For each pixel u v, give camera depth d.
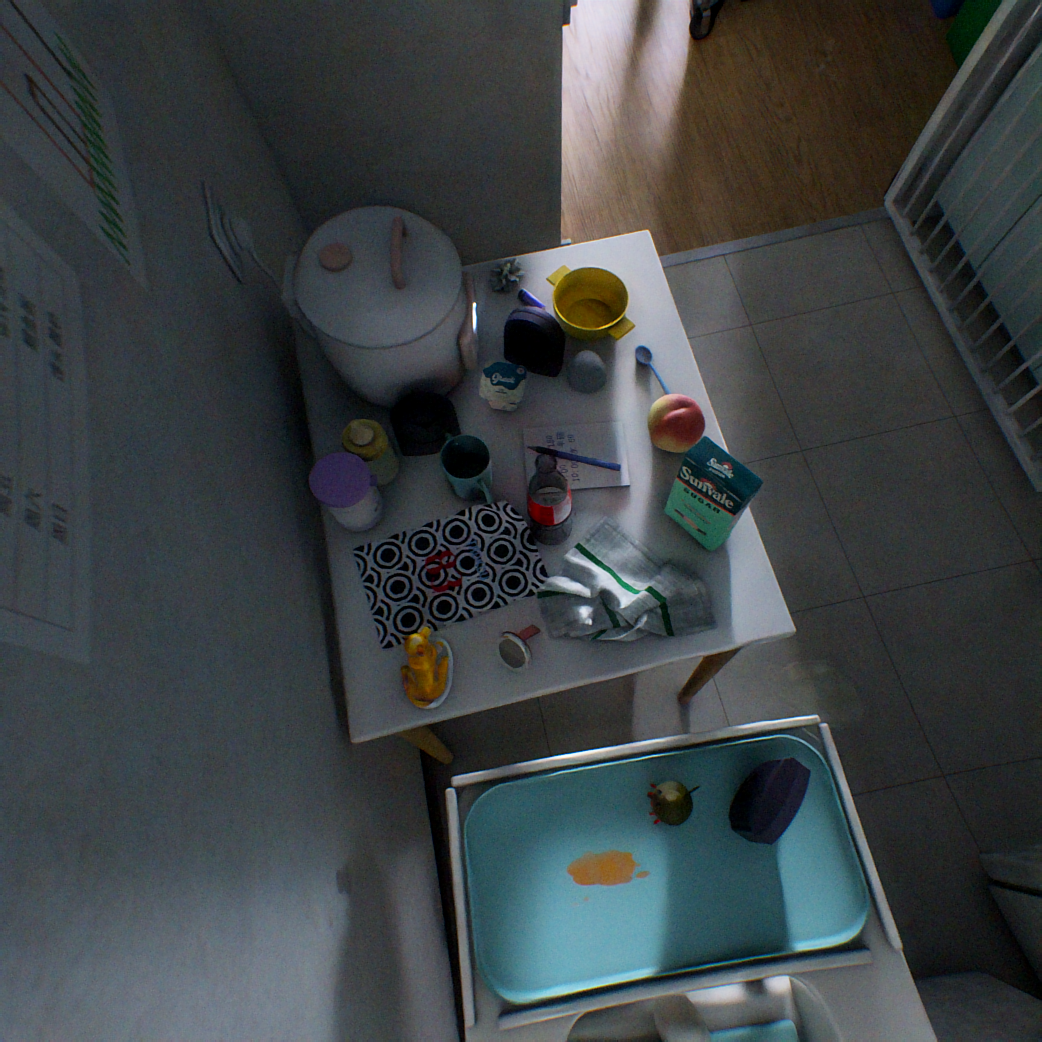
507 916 0.827
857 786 1.586
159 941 0.478
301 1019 0.673
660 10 2.446
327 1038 0.728
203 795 0.559
